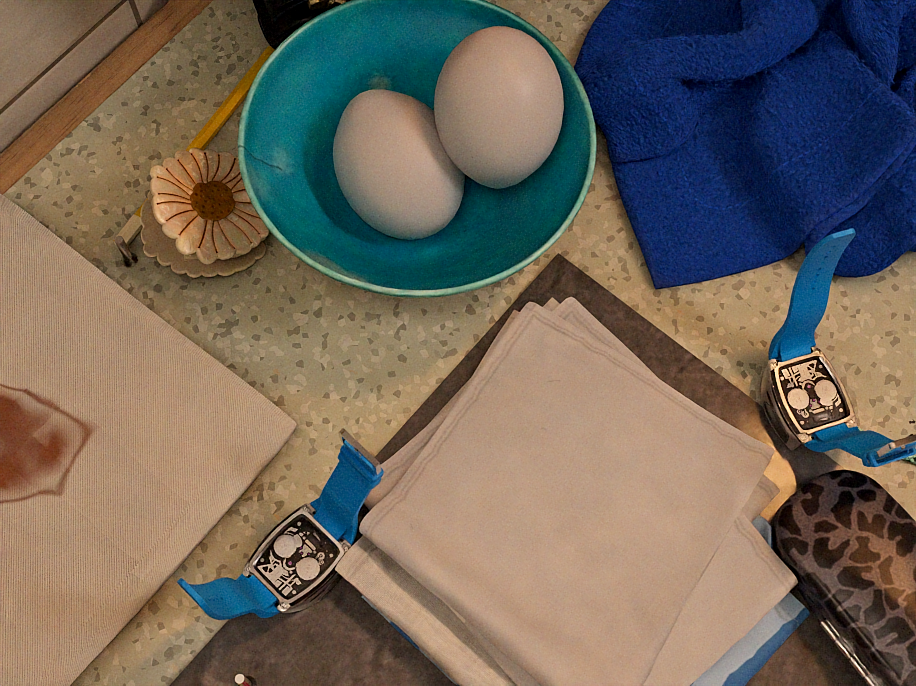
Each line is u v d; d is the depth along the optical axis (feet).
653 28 2.482
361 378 2.252
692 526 2.099
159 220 2.189
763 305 2.304
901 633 1.990
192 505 2.087
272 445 2.128
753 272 2.326
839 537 2.055
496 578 2.057
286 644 2.088
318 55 2.231
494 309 2.299
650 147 2.357
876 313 2.300
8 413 2.136
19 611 2.030
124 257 2.299
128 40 2.496
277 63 2.180
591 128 2.121
